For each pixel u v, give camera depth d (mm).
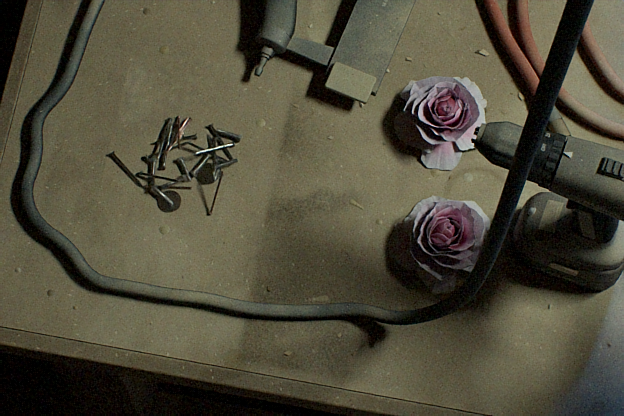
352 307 1652
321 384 1646
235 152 1724
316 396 1642
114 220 1699
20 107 1738
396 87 1749
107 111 1737
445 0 1782
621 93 1736
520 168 1153
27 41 1762
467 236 1660
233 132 1731
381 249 1691
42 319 1664
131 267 1683
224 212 1703
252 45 1763
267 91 1746
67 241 1677
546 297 1677
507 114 1740
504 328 1666
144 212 1702
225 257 1687
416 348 1659
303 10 1777
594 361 1656
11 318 1664
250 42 1764
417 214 1697
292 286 1678
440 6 1780
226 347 1657
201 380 1647
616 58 1762
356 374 1649
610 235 1578
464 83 1747
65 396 2510
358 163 1721
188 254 1688
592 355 1658
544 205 1629
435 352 1657
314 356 1655
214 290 1676
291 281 1680
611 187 1452
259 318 1667
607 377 1651
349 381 1647
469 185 1715
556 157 1462
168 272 1681
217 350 1656
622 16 1778
